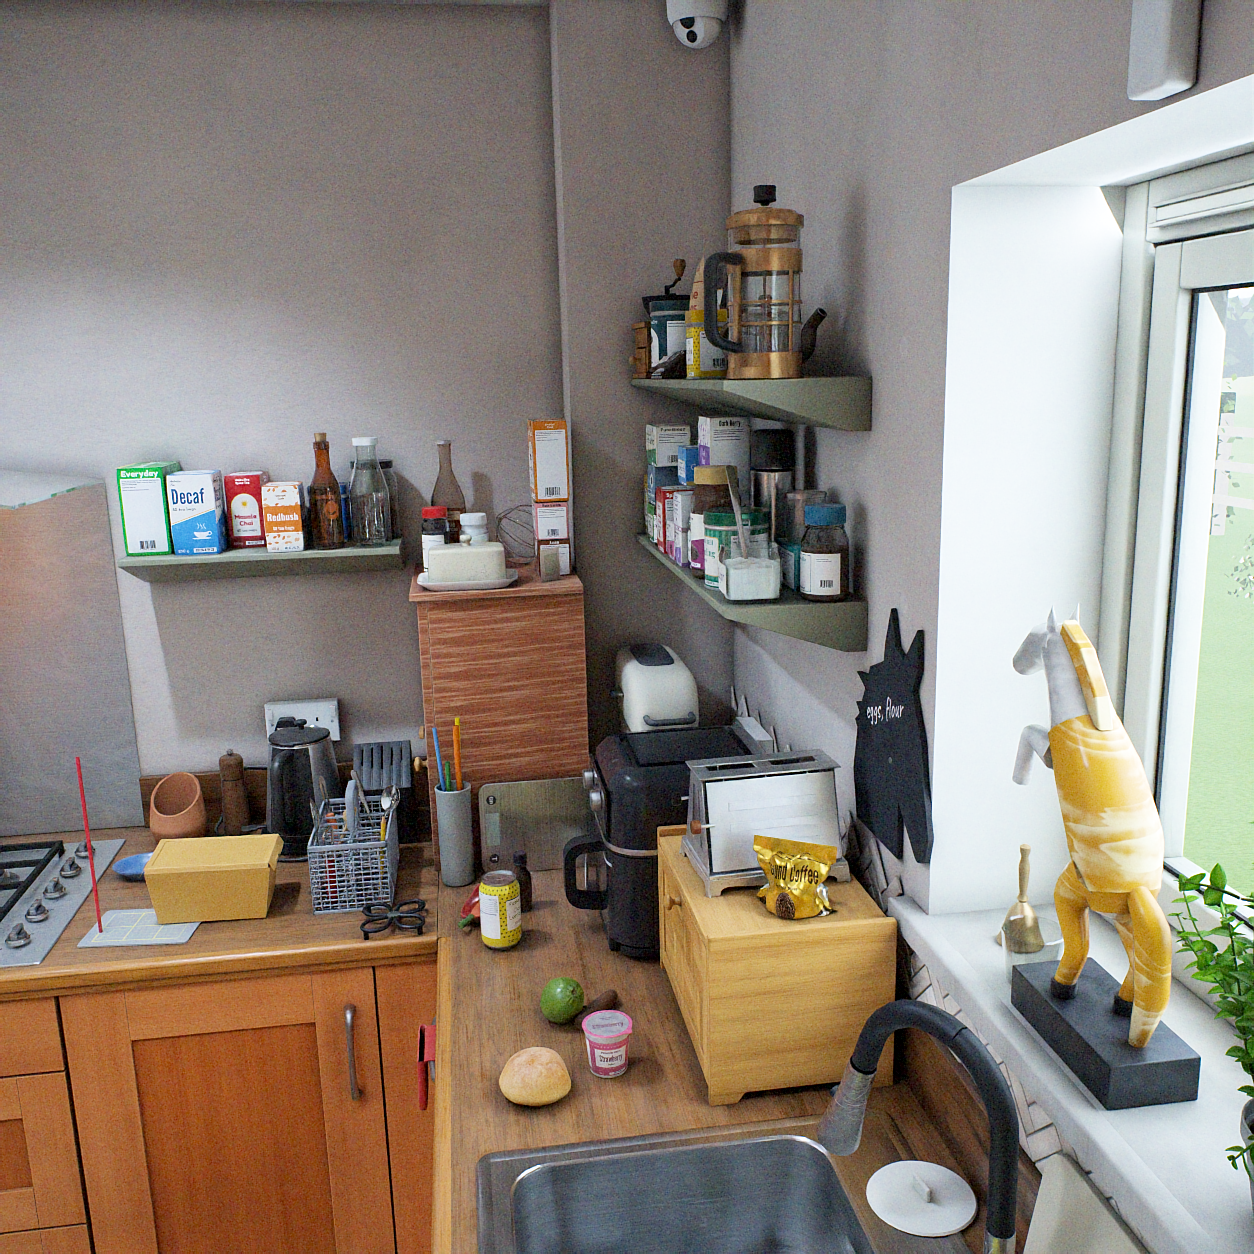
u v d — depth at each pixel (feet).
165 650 7.839
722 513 5.486
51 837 7.895
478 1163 4.502
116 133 7.145
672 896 5.540
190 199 7.282
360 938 6.359
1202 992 4.044
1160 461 4.165
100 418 7.474
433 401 7.753
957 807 4.657
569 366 7.368
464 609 6.877
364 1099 6.557
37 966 6.146
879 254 4.864
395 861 7.144
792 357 5.025
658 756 6.060
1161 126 3.151
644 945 5.978
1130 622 4.413
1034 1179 3.824
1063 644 3.799
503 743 7.084
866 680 5.234
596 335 7.352
